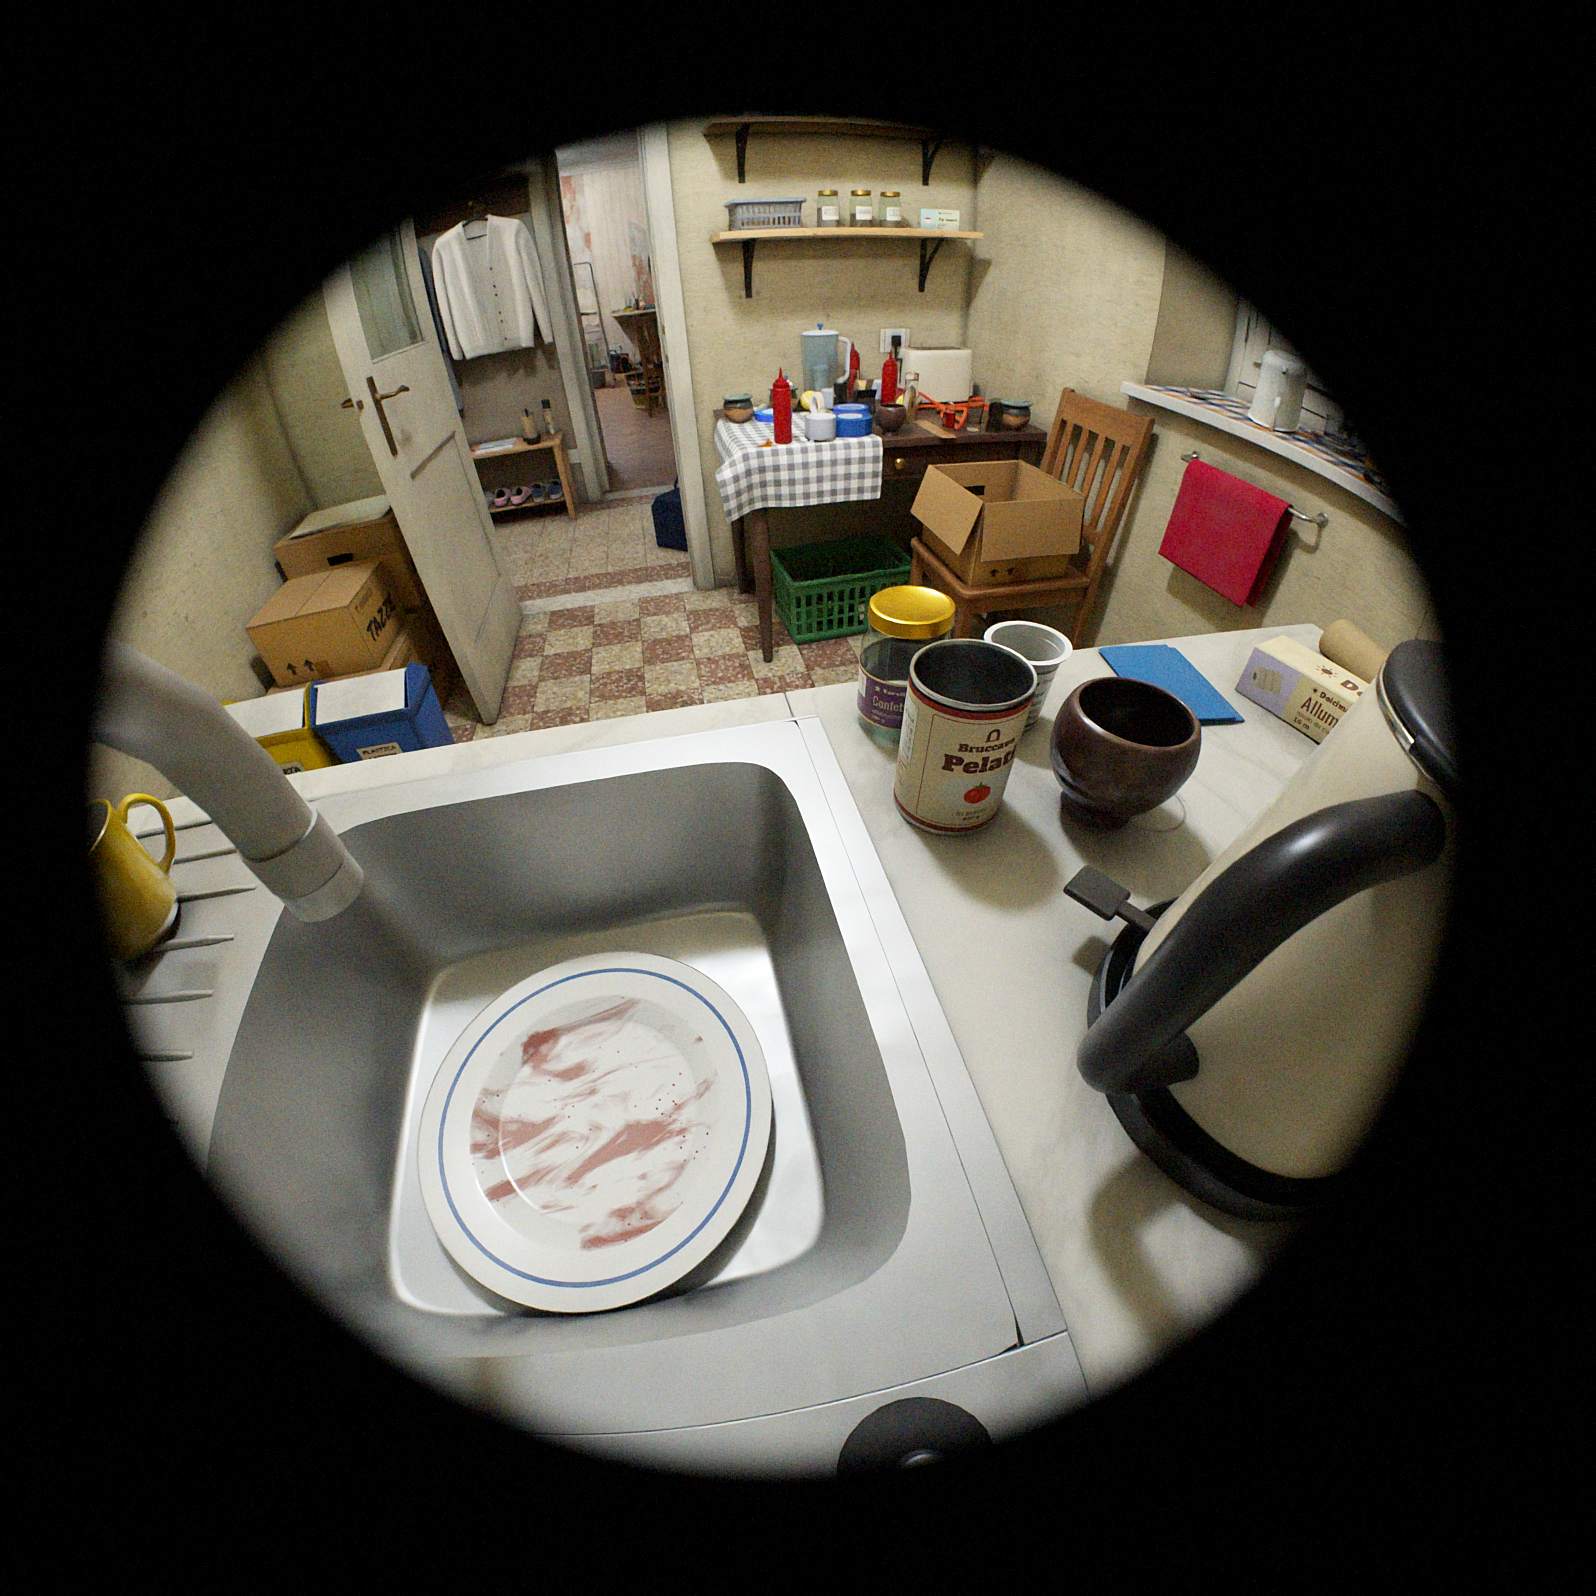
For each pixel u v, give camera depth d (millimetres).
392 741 1592
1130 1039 186
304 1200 315
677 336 1999
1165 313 1266
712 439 2290
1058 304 1614
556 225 2782
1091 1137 265
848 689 535
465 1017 487
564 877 511
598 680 2212
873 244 1900
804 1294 278
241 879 403
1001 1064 294
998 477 1782
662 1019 472
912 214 1841
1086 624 1772
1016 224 1661
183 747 115
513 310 2769
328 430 1950
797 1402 196
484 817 459
